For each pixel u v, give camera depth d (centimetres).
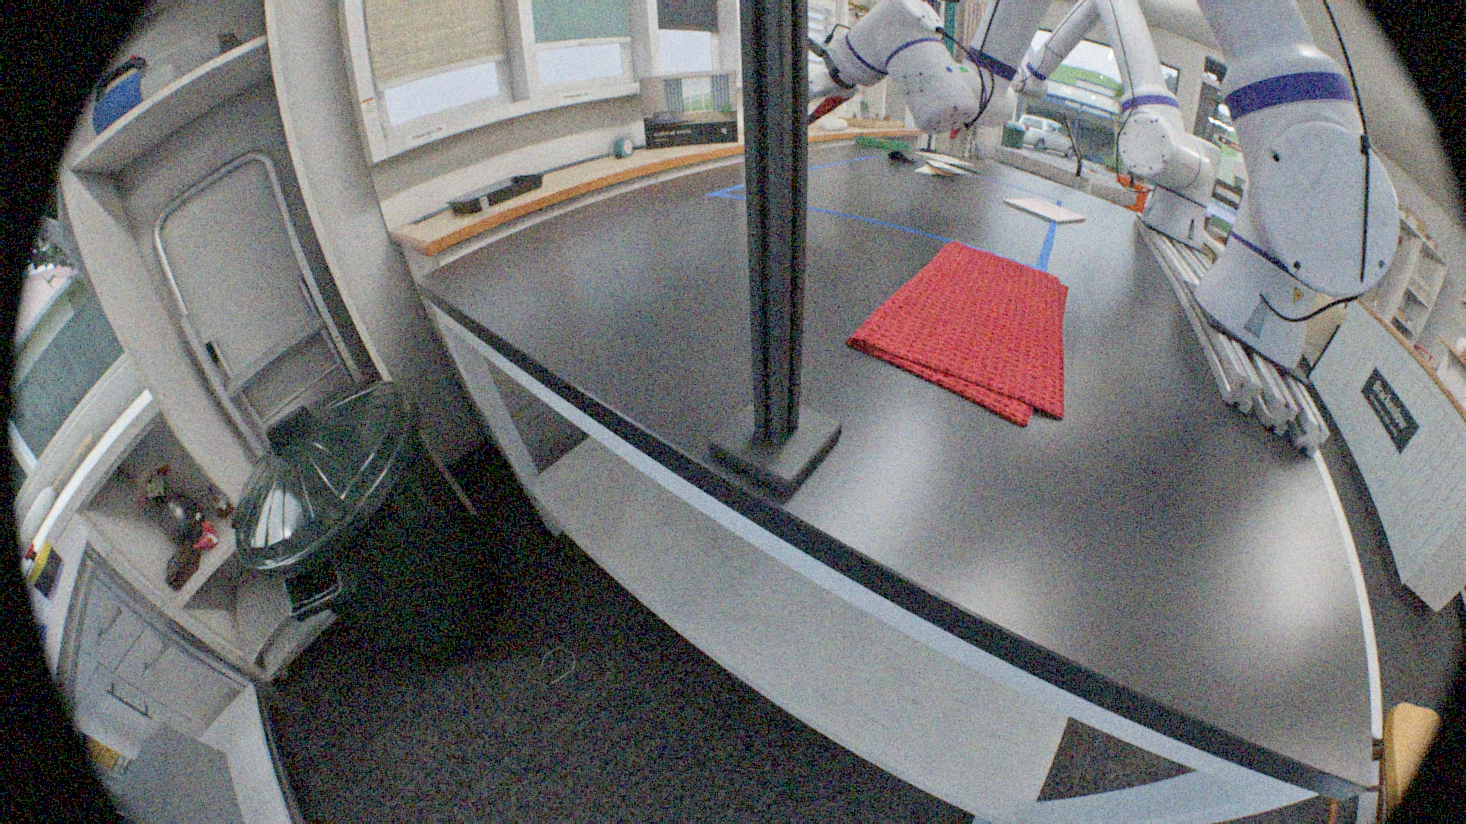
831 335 36.9
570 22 86.3
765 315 20.9
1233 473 22.8
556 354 36.4
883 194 79.0
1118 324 40.7
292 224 57.2
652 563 78.6
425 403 114.5
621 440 35.4
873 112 236.0
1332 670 8.4
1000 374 31.7
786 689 60.9
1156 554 19.1
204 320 45.9
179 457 45.3
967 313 39.2
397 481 58.2
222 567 59.7
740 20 11.7
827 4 154.5
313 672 69.0
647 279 47.3
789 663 64.2
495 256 61.0
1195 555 18.4
